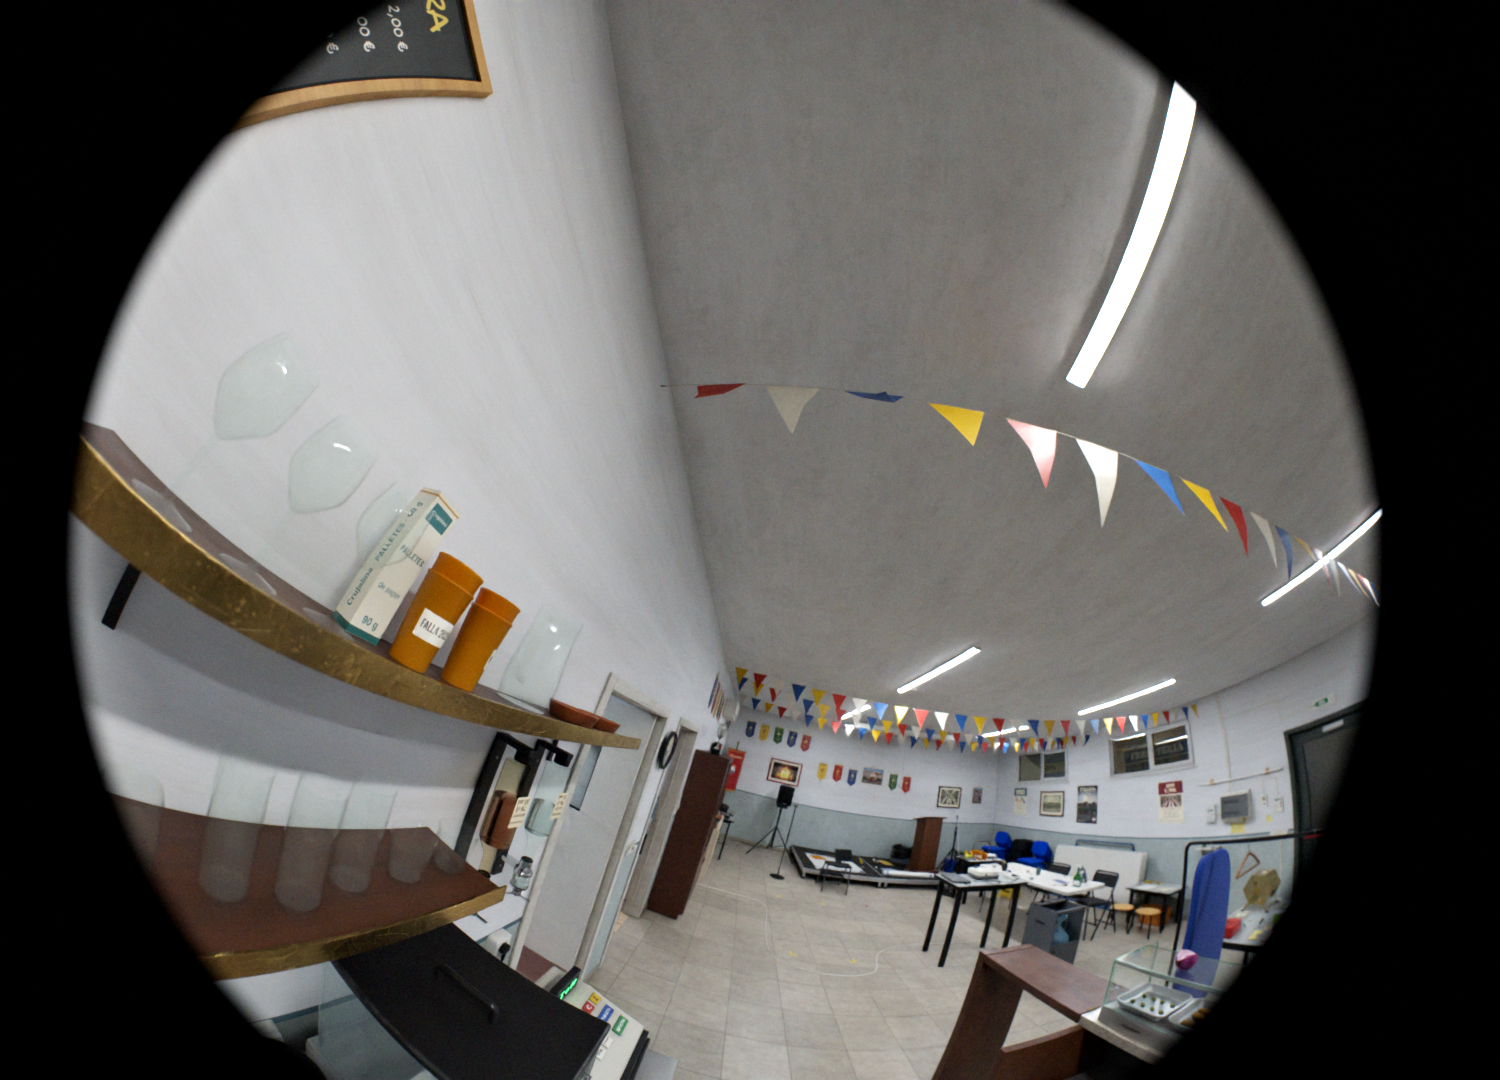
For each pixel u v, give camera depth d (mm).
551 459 630
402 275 213
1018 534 1102
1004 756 5395
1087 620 1334
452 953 189
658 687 1624
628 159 447
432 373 321
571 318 547
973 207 365
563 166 326
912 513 1242
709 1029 816
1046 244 343
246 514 127
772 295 730
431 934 199
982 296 529
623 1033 310
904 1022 785
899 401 879
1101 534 889
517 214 315
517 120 192
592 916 1159
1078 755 3365
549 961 927
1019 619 1572
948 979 1157
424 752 388
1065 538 1001
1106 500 516
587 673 933
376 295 195
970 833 4762
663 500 1260
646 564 1227
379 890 164
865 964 1579
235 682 111
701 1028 817
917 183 374
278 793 131
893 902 2995
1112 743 2764
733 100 304
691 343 918
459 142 153
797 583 1976
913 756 6014
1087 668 1768
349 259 139
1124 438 578
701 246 648
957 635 1946
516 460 536
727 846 4916
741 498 1490
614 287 631
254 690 133
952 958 1455
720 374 993
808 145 373
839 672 3231
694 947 1703
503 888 316
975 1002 454
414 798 352
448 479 403
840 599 1991
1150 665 1403
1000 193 307
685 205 554
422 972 128
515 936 542
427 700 237
